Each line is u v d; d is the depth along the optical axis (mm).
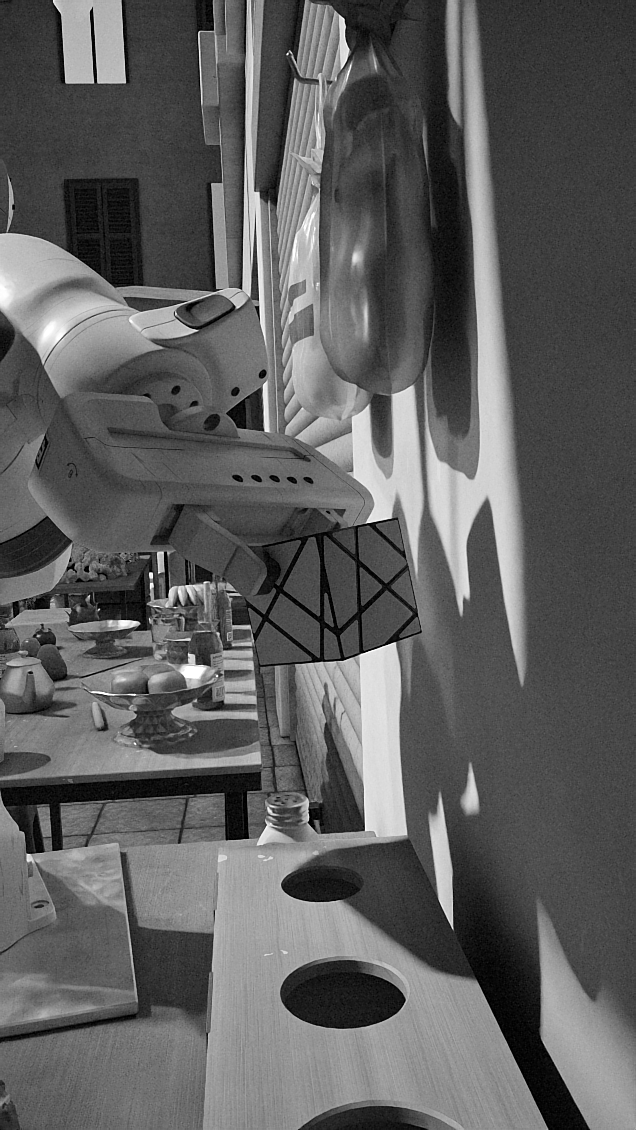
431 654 668
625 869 335
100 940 754
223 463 459
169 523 420
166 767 1309
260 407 7733
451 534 588
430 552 656
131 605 6914
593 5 329
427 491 657
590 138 337
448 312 569
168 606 2360
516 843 473
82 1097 576
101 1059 614
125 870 915
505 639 476
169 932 785
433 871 697
